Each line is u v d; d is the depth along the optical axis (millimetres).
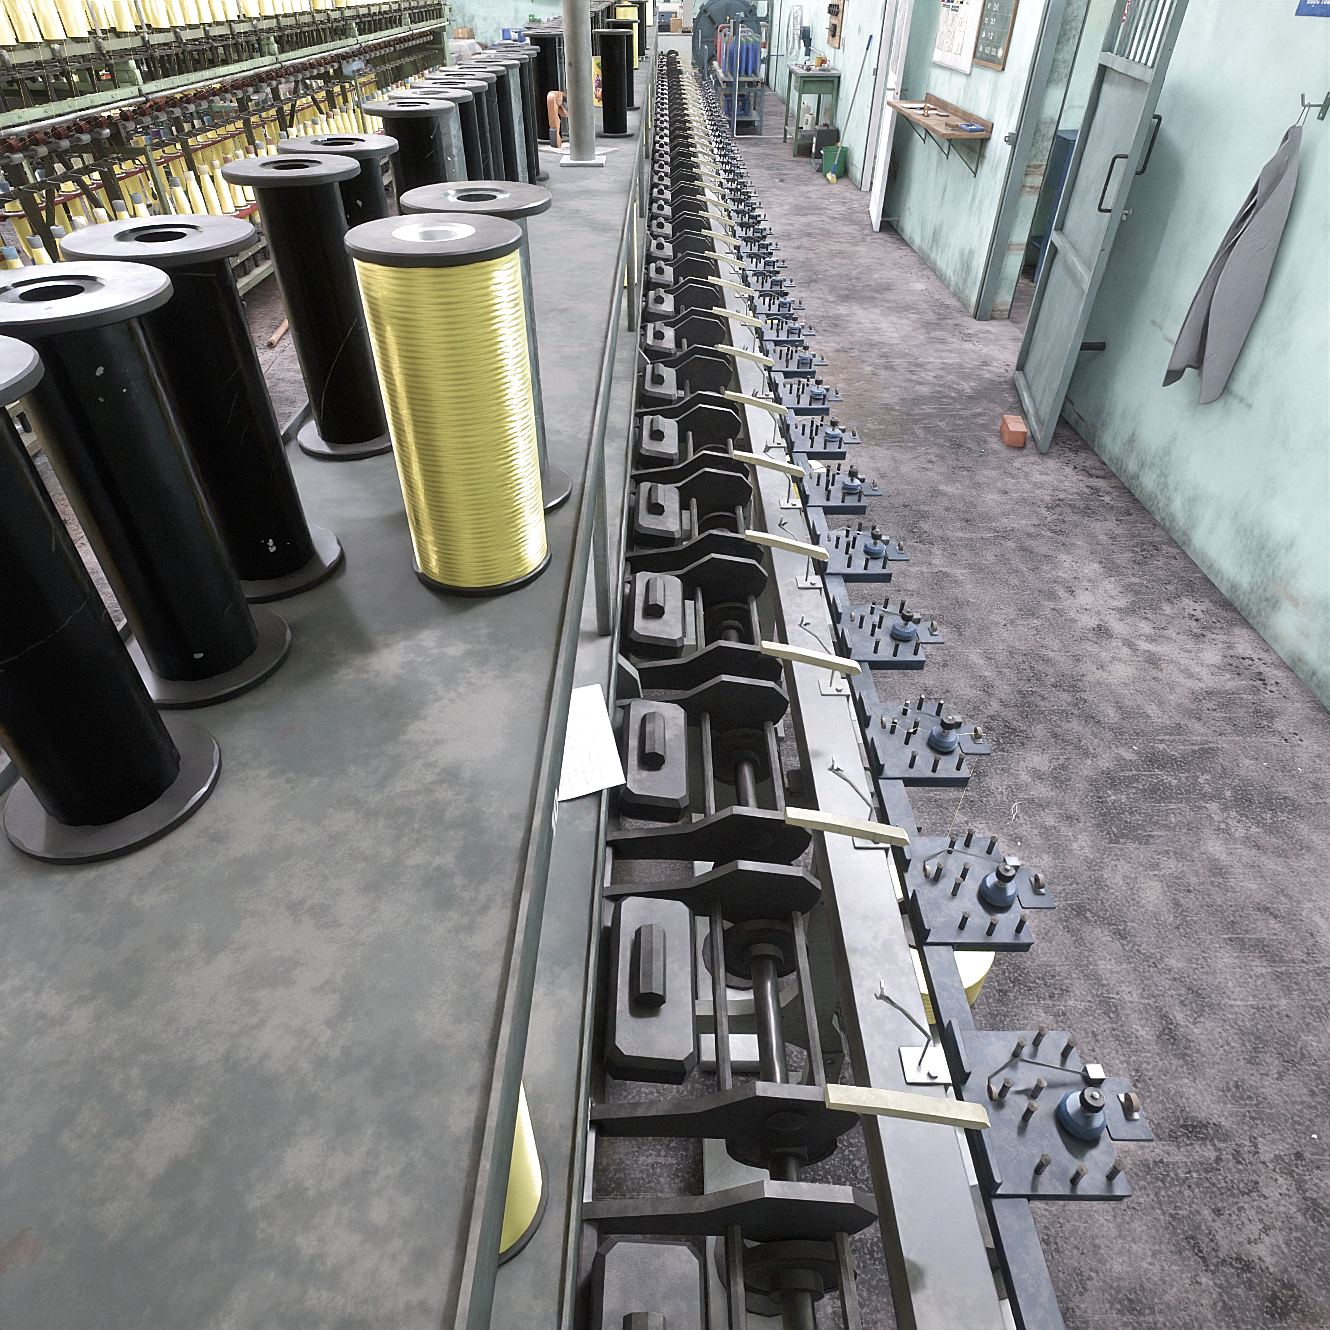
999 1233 762
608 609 930
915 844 1092
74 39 3548
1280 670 2712
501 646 449
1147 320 3531
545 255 1065
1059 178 5673
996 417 4248
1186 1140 1621
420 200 455
